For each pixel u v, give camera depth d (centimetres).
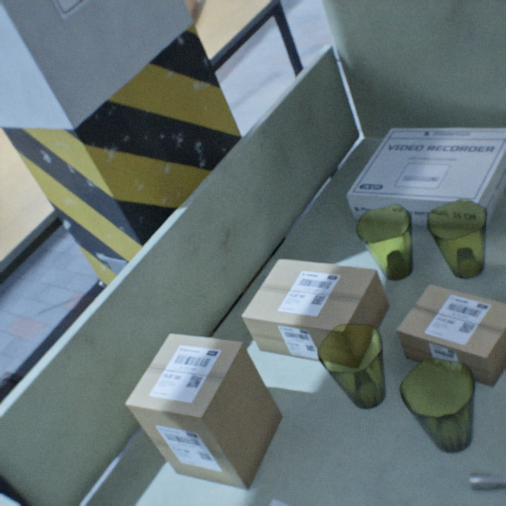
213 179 177.6
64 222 189.8
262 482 146.6
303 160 205.9
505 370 146.2
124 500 155.4
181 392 138.6
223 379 137.6
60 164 170.0
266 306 166.9
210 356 143.1
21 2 142.8
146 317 165.9
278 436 153.7
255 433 147.8
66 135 159.7
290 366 167.4
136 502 153.9
